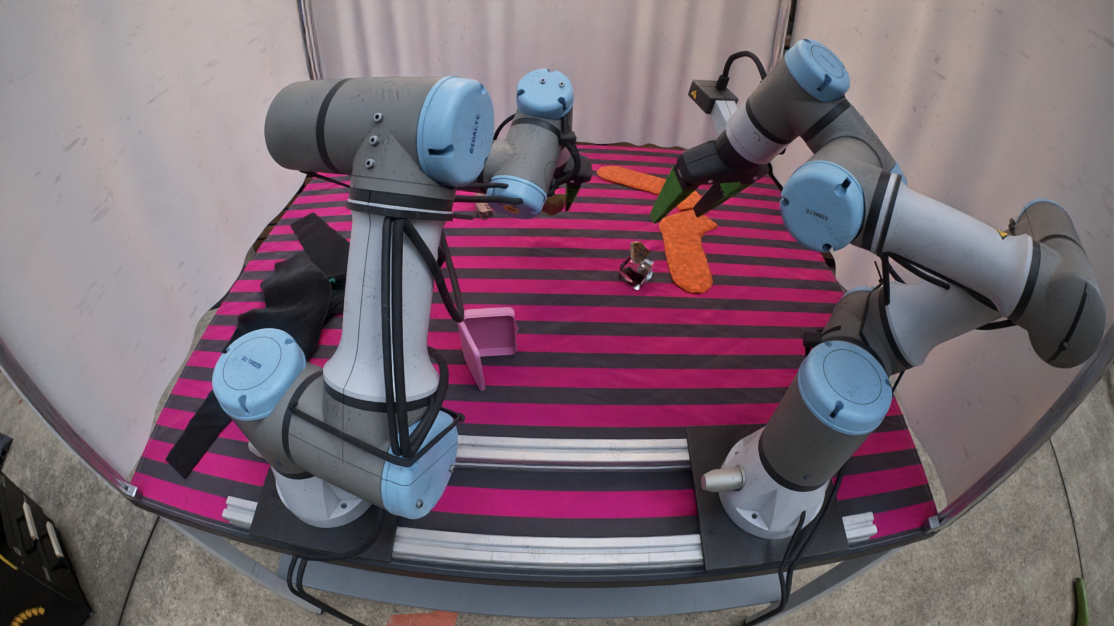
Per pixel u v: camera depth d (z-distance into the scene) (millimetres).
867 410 317
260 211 908
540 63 1042
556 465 544
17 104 228
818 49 324
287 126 291
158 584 939
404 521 500
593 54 1021
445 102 260
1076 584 694
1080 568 745
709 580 469
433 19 953
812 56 317
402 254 279
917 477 511
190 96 602
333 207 978
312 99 284
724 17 914
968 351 453
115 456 467
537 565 449
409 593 863
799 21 868
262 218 919
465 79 273
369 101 272
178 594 936
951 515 420
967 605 865
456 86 265
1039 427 293
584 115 1141
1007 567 904
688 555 445
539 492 532
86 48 327
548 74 476
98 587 853
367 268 296
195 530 582
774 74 358
